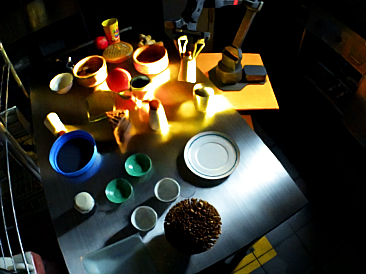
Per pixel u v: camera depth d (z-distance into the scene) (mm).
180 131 903
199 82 1042
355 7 1538
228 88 1230
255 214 725
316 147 1787
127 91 1013
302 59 1969
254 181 787
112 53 1134
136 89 897
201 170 805
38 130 928
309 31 1715
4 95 2252
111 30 1148
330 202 1530
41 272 626
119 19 2776
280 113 1979
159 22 2822
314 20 1552
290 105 2028
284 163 1722
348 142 1802
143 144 876
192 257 660
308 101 2074
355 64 1398
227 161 824
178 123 924
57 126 873
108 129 917
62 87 1056
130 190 762
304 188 1604
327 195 1561
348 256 1295
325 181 1623
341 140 1953
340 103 1777
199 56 1394
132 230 707
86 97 1018
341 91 1850
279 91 2122
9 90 2290
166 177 804
